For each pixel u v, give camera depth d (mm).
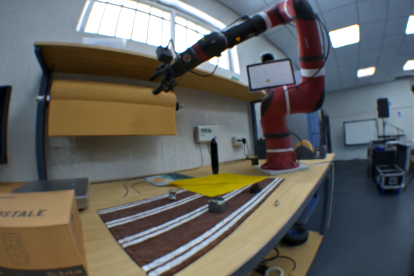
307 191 381
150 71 777
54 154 556
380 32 1280
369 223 987
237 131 1466
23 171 425
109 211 323
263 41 2138
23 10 307
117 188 560
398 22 792
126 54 578
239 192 457
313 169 632
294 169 649
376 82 3402
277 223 250
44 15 438
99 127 555
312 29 431
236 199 399
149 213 329
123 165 800
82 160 654
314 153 952
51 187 339
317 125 1952
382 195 1374
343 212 1436
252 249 188
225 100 1390
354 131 4086
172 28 1180
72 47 422
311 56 483
